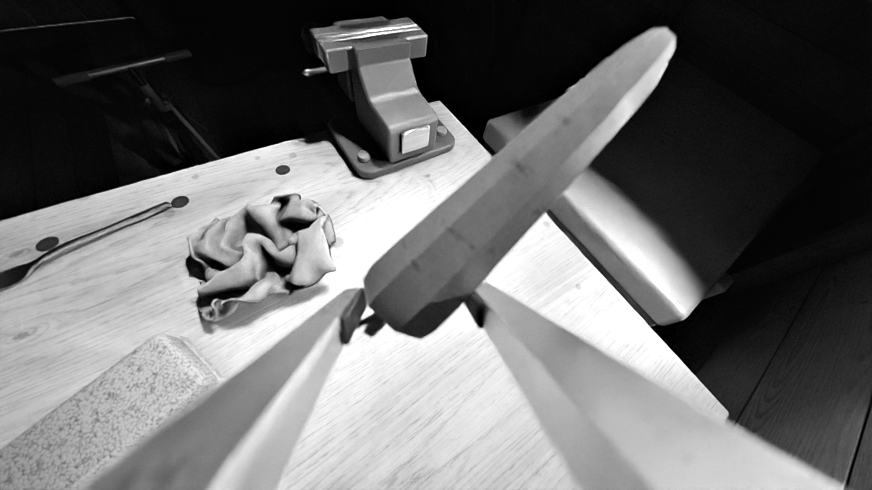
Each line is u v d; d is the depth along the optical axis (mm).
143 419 202
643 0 1213
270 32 2039
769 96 1036
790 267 598
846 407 292
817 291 496
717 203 581
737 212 577
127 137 1410
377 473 239
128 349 252
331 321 73
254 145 1519
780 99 1017
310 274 279
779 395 361
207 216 328
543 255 380
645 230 506
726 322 612
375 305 86
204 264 286
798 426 309
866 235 495
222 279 264
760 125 792
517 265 366
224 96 1663
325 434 246
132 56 1160
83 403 201
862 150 870
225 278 265
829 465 257
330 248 334
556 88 1720
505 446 264
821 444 278
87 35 1731
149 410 205
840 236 521
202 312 265
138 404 206
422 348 296
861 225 495
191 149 1097
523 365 53
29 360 236
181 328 268
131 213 314
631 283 476
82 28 1756
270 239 319
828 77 911
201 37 1903
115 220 308
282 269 302
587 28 1436
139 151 1382
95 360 244
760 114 828
